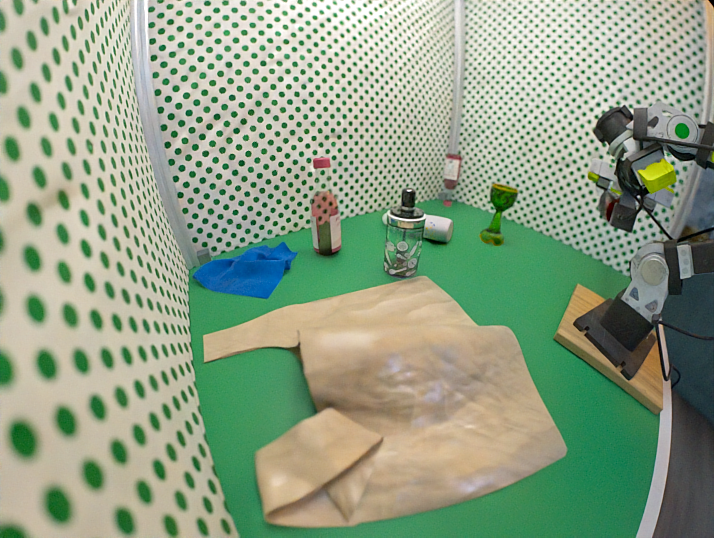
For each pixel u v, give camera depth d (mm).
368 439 165
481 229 599
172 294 278
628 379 158
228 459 163
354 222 636
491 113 578
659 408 110
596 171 246
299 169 516
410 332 213
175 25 207
